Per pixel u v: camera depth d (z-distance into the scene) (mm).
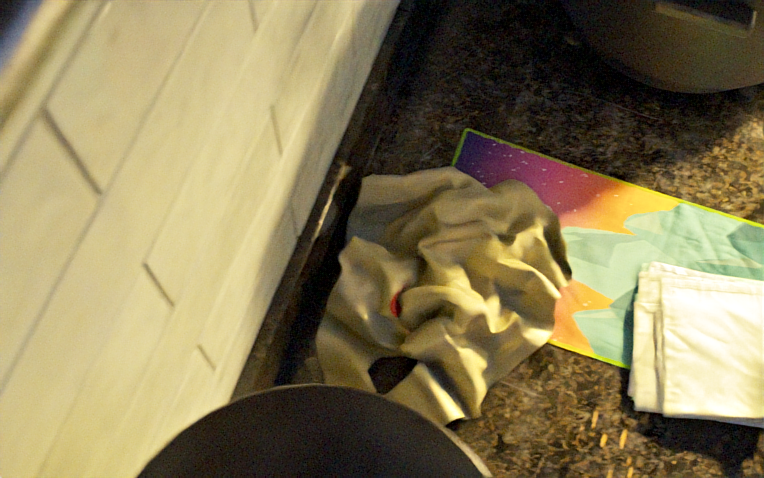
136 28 370
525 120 976
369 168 949
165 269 496
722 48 852
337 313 842
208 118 485
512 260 871
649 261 912
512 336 847
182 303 544
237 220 601
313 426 340
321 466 333
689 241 922
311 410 343
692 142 970
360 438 339
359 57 809
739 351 864
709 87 915
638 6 846
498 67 1003
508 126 973
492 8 1034
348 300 828
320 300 890
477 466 337
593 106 985
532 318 867
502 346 849
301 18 594
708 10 789
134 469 558
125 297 452
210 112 485
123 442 521
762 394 841
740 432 847
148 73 395
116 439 508
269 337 771
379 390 856
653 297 891
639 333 875
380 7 828
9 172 313
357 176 922
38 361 380
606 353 873
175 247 500
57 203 352
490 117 977
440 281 841
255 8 502
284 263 784
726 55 861
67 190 357
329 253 907
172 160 454
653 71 911
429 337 812
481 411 850
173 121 439
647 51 889
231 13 468
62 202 356
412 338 824
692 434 845
